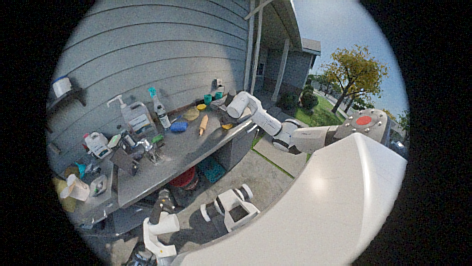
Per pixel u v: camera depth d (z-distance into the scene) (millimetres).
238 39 752
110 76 217
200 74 739
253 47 2449
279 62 3175
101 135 246
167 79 553
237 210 346
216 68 813
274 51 3020
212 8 360
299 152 252
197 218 651
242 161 1295
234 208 372
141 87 430
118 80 274
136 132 435
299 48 1893
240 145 881
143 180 262
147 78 429
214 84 923
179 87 661
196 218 650
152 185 258
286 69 3124
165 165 346
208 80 835
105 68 164
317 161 57
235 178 1080
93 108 183
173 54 466
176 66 542
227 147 797
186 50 514
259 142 1606
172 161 370
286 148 278
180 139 490
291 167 1155
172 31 346
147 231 96
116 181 244
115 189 204
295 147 251
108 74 198
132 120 387
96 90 168
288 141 280
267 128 335
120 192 175
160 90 553
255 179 1062
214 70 810
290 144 270
